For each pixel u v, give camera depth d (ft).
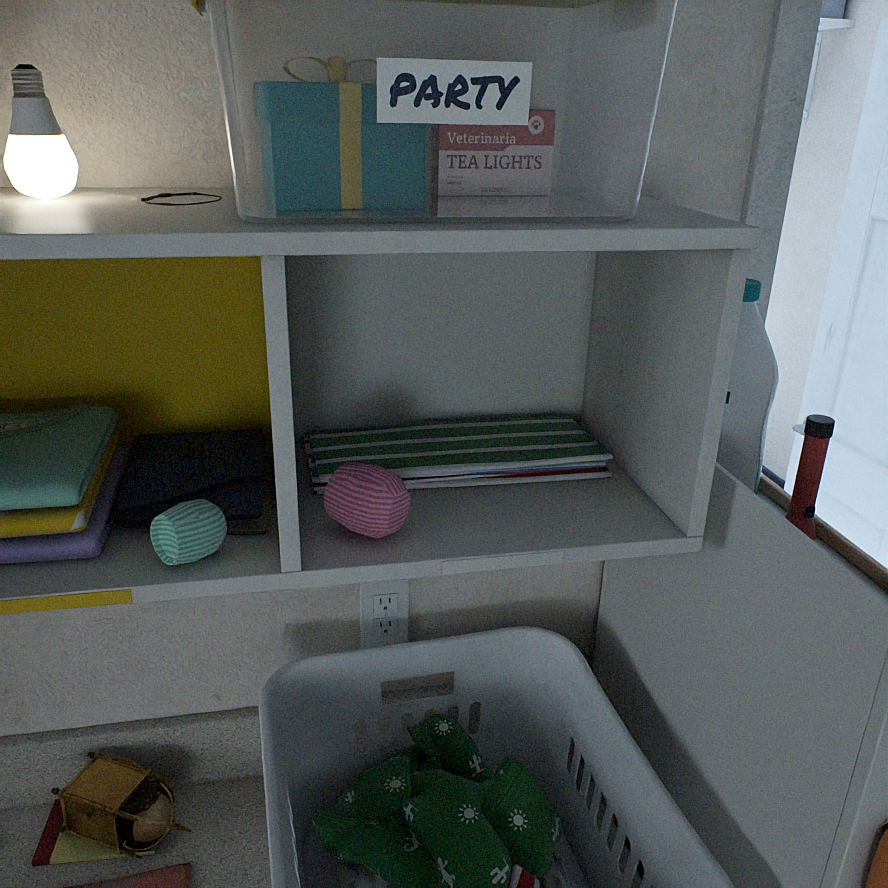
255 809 3.667
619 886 3.089
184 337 3.060
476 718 4.015
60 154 2.375
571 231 2.149
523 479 2.999
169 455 2.899
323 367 3.214
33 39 2.625
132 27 2.667
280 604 3.629
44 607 2.288
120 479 2.787
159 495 2.647
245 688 3.766
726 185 3.287
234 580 2.380
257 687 3.777
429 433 3.222
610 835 3.579
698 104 3.137
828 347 7.520
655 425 2.832
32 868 3.366
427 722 3.559
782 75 3.112
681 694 3.117
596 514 2.789
